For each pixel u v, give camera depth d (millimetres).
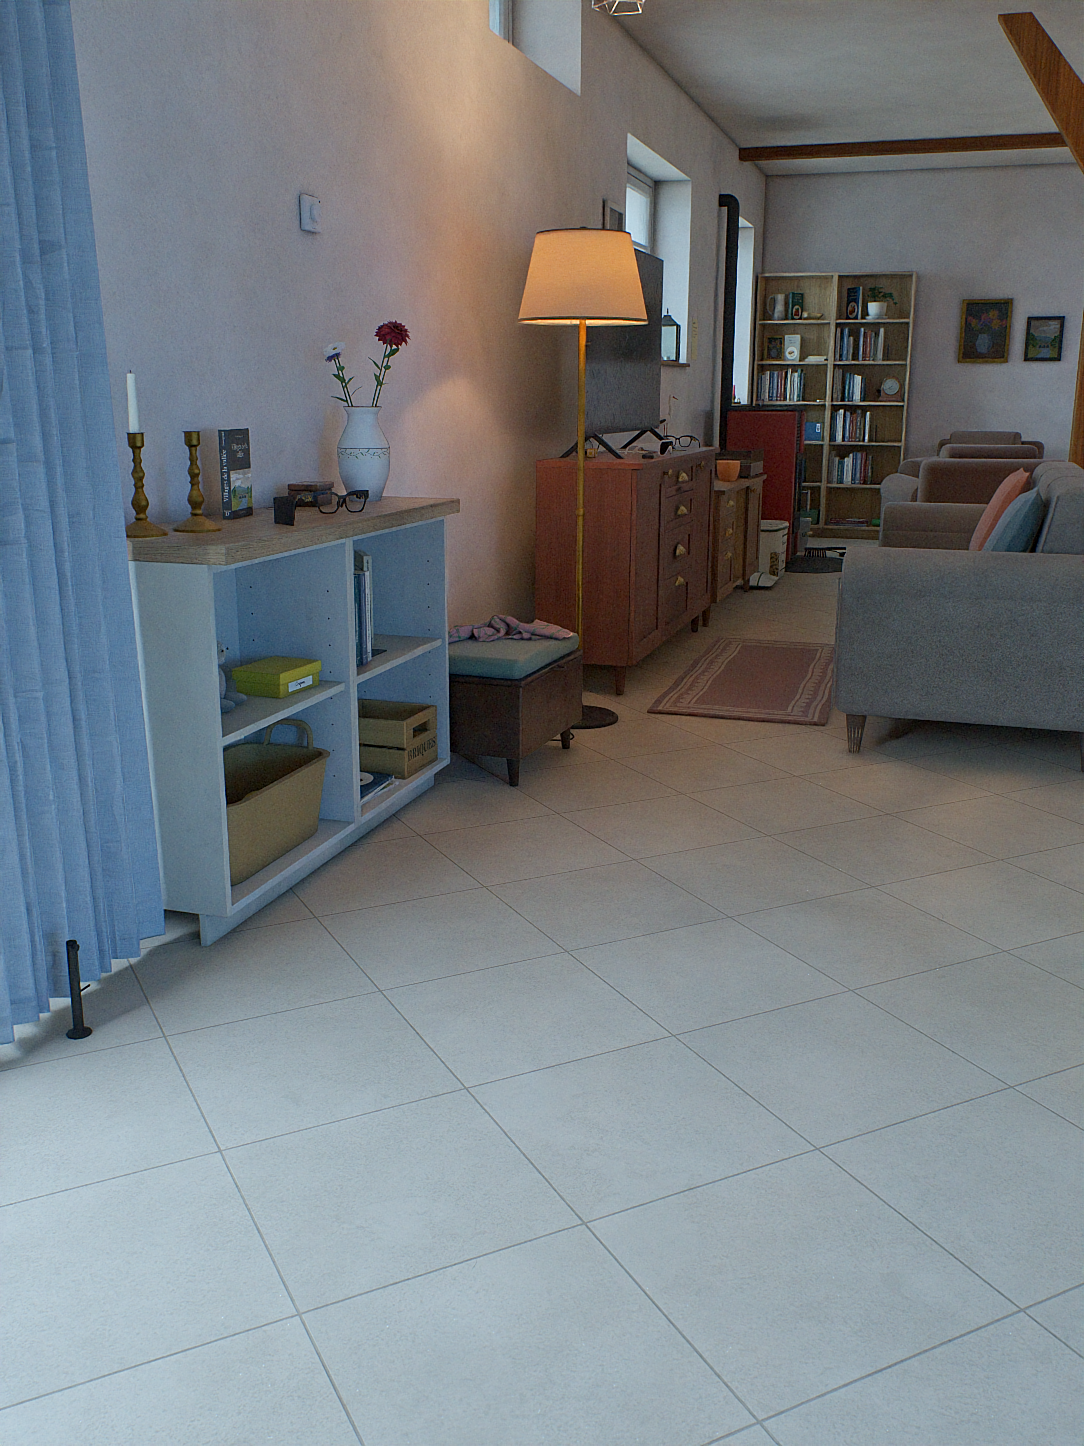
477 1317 1605
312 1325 1590
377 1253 1723
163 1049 2252
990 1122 2042
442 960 2611
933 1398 1480
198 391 2963
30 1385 1491
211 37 2903
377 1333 1577
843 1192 1861
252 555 2539
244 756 3134
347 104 3531
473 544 4697
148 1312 1610
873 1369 1524
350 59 3527
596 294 4019
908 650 3948
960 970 2581
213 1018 2364
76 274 2320
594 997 2456
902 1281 1675
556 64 5472
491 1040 2291
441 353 4281
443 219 4210
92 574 2367
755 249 9862
